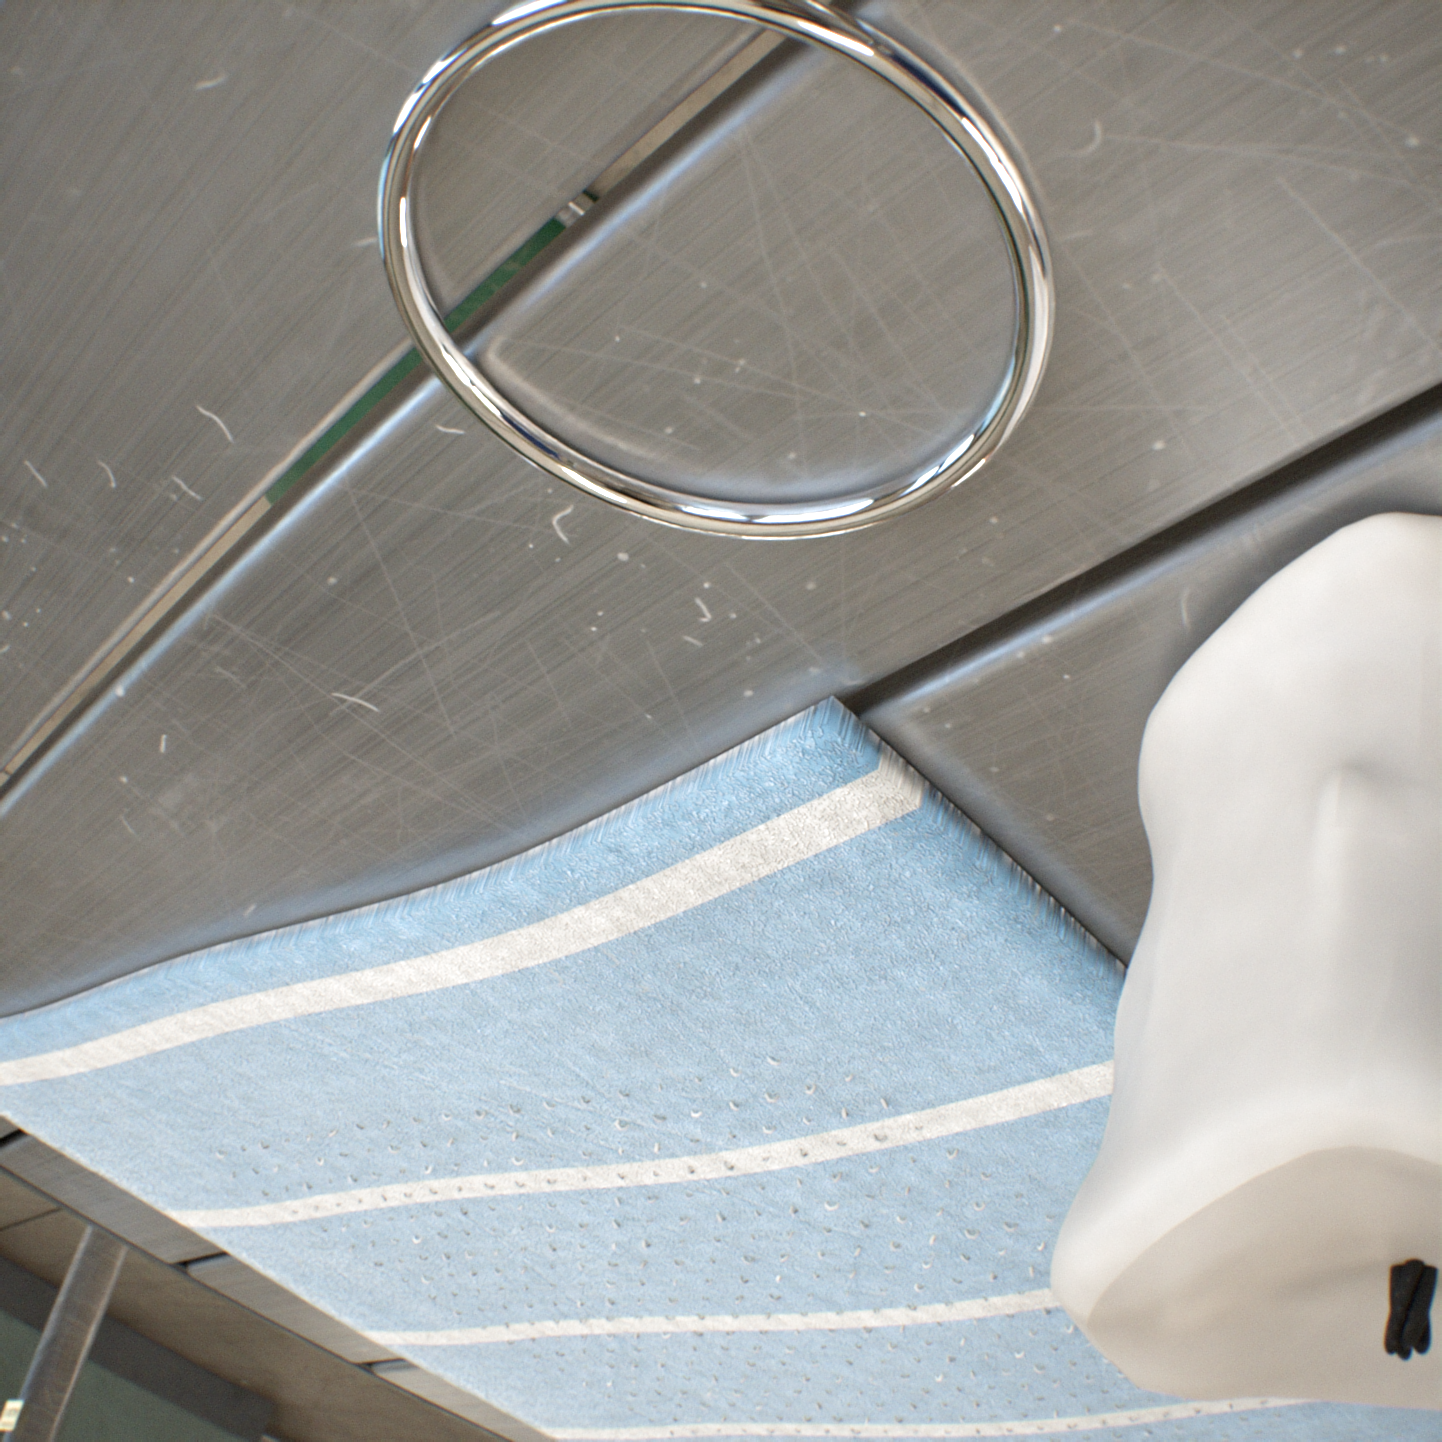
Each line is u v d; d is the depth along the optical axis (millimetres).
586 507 207
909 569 201
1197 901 174
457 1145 352
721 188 167
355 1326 474
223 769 272
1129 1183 156
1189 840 182
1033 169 156
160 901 313
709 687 227
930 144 157
